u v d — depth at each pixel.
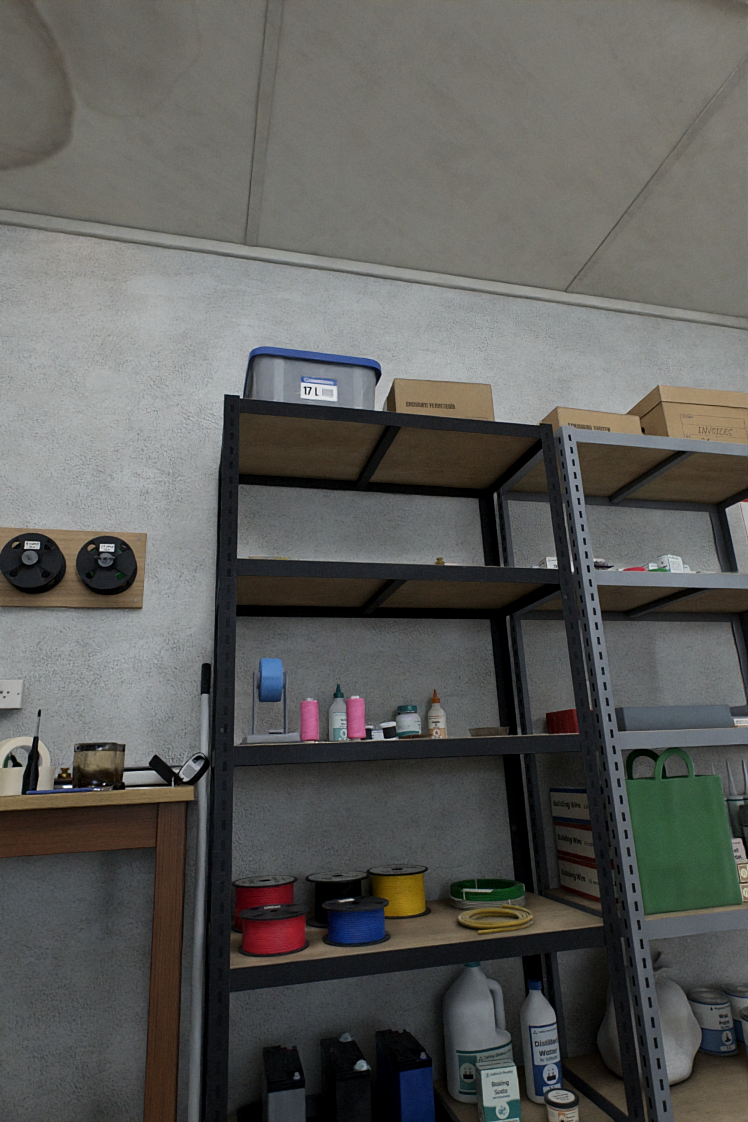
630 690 2.163
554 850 1.948
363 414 1.708
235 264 2.267
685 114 1.880
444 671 2.026
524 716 2.008
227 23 1.600
